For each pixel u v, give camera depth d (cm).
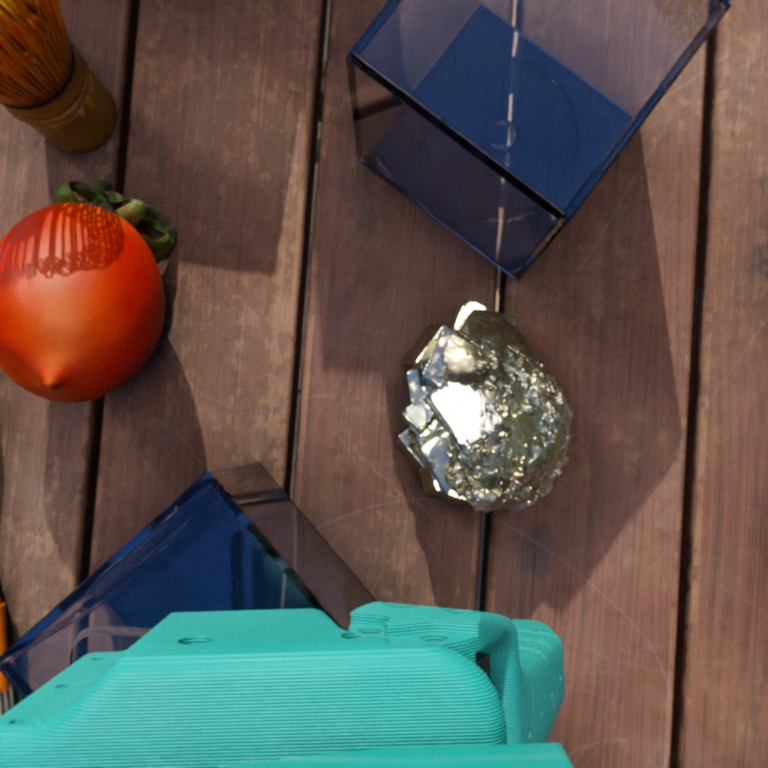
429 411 24.7
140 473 27.8
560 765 7.7
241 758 8.7
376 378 27.8
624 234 27.9
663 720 27.0
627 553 27.3
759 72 28.2
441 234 28.0
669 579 27.3
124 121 29.0
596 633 27.2
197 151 28.3
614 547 27.4
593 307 27.8
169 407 27.9
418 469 26.7
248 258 28.1
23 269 21.6
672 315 27.8
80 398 23.1
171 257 28.1
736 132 28.1
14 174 28.4
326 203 28.2
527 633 15.4
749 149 28.0
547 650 14.4
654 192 28.0
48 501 27.8
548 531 27.4
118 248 22.9
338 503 27.6
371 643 9.2
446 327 25.5
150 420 27.9
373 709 8.7
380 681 8.8
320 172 28.3
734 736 27.0
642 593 27.3
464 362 22.7
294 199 28.2
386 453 27.7
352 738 8.7
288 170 28.2
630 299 27.8
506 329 24.8
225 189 28.2
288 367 27.9
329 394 27.8
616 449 27.5
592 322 27.8
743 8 28.3
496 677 11.6
